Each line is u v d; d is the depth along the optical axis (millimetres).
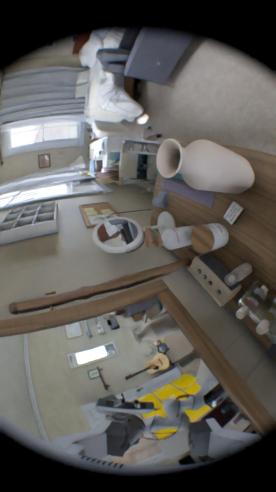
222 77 574
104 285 404
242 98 573
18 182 1836
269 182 239
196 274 451
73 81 1755
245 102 576
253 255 325
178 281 553
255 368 258
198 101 923
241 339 346
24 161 2479
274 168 215
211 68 580
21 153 2331
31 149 2391
